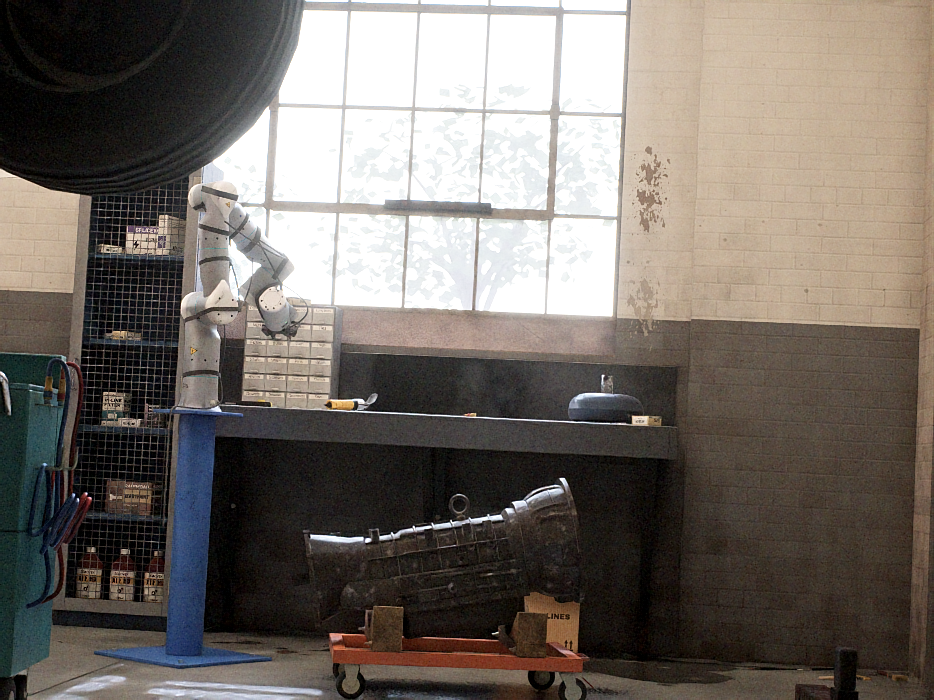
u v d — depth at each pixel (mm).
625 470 6809
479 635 6819
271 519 6939
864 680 6189
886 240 6674
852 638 6574
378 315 7118
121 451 7006
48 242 7018
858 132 6716
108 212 7060
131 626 6616
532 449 6204
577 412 6348
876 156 6702
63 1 2918
